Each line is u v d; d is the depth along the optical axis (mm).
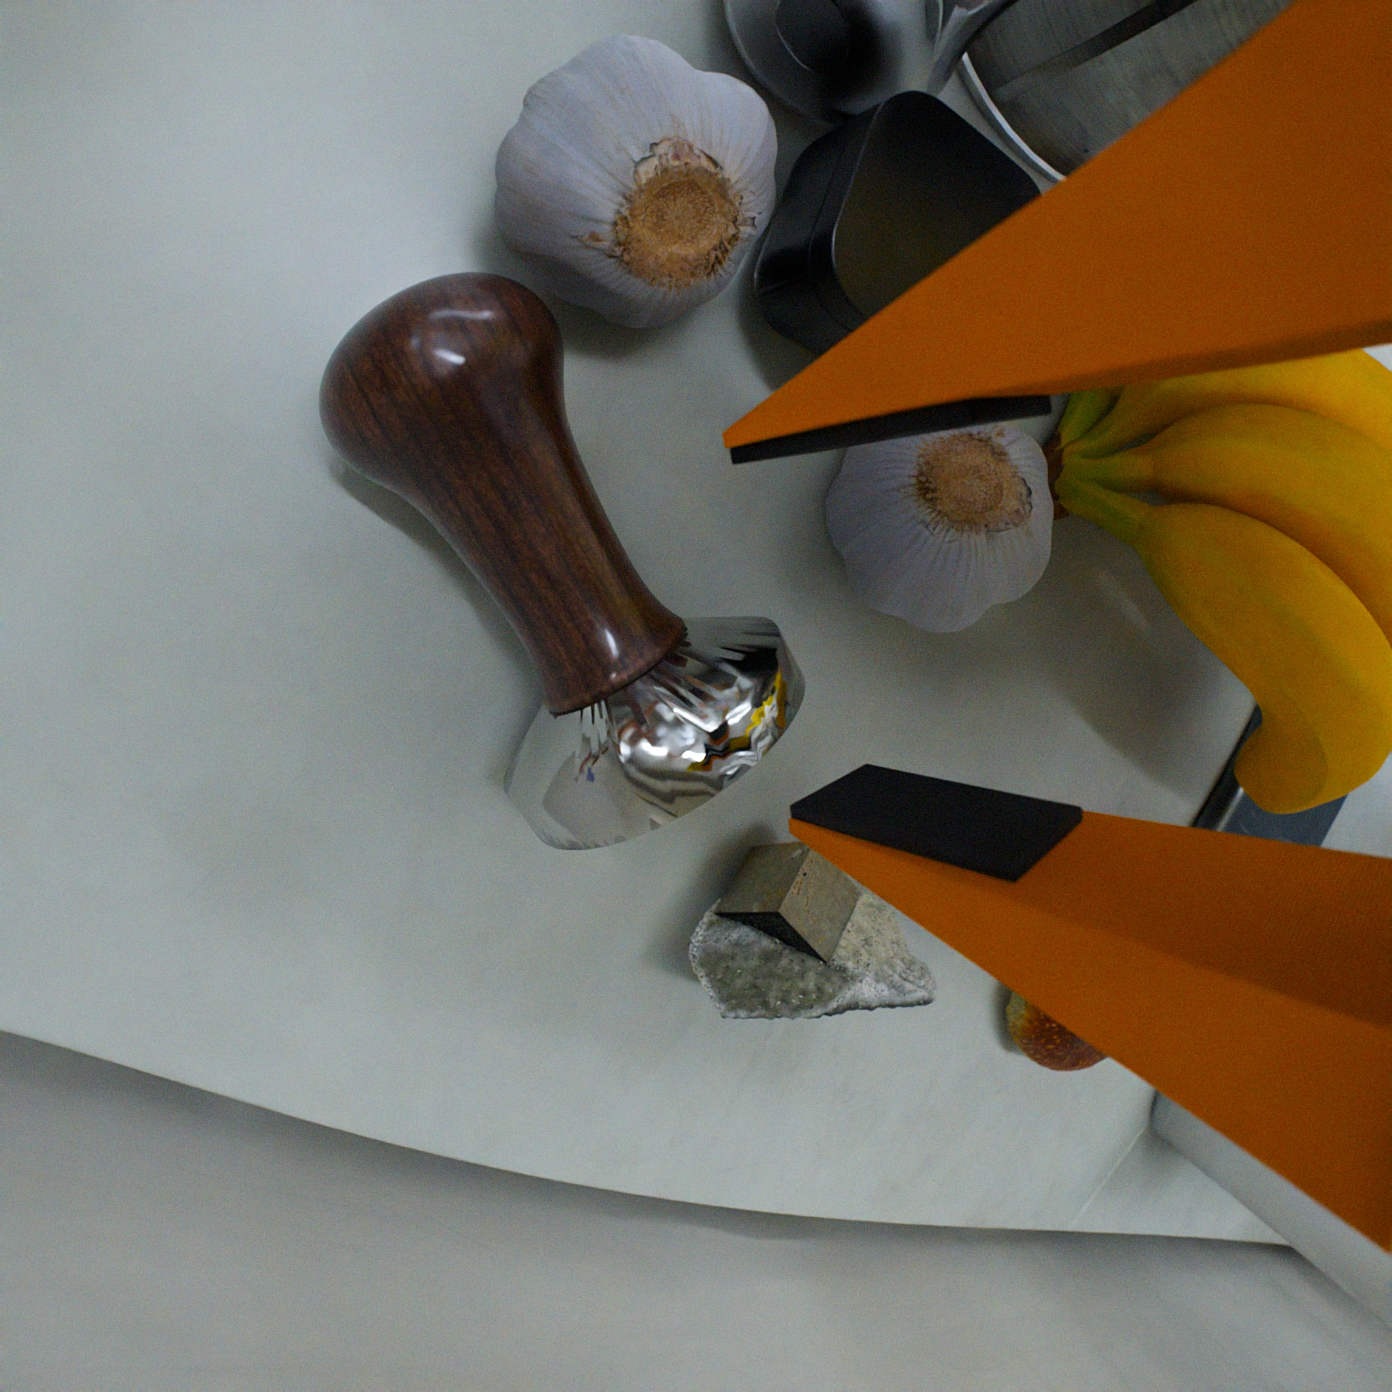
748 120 111
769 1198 243
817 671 194
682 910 195
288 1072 162
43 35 102
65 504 119
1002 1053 276
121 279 114
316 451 136
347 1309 146
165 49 108
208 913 147
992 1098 283
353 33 118
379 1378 136
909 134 126
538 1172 199
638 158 104
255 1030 156
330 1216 166
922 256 134
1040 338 52
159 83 109
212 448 128
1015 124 171
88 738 130
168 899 143
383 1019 169
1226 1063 53
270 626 140
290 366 130
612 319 137
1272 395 164
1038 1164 321
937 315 59
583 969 188
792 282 139
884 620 198
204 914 146
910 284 134
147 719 134
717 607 178
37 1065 152
